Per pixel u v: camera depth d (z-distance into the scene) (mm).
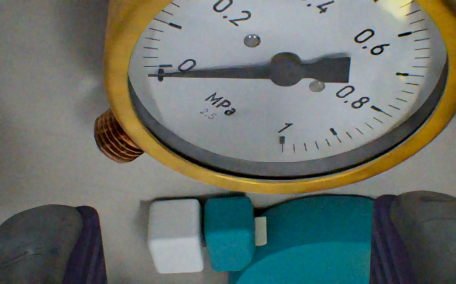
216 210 225
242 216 223
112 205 235
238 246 224
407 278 109
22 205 235
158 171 224
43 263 113
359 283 233
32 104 205
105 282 128
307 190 180
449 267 109
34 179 226
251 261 229
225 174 178
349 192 230
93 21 186
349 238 221
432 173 224
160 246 223
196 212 227
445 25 146
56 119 209
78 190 230
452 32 147
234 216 223
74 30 188
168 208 228
